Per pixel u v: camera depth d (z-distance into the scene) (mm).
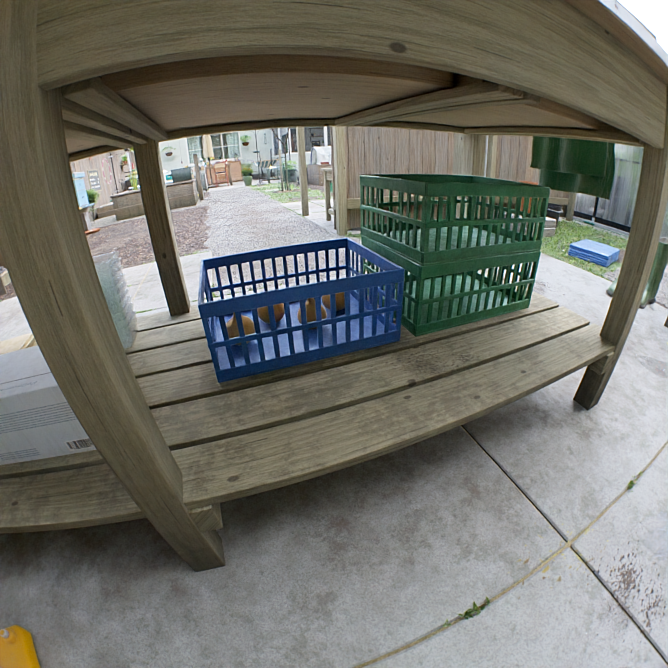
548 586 400
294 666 341
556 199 3265
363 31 211
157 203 740
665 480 508
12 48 116
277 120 782
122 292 1734
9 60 120
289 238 2561
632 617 292
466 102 419
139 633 358
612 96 317
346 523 567
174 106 434
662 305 1318
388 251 765
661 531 409
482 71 256
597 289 1503
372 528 554
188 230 3284
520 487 595
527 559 454
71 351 243
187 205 5463
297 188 6854
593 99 311
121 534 521
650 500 480
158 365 672
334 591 451
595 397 733
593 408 760
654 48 249
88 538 500
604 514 493
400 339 726
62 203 207
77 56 150
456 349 680
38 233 192
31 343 673
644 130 371
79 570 435
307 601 436
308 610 423
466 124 859
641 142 449
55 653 277
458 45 237
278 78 363
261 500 616
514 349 669
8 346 633
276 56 324
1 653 211
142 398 344
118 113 313
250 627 394
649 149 446
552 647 306
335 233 2640
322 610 422
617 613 312
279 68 333
